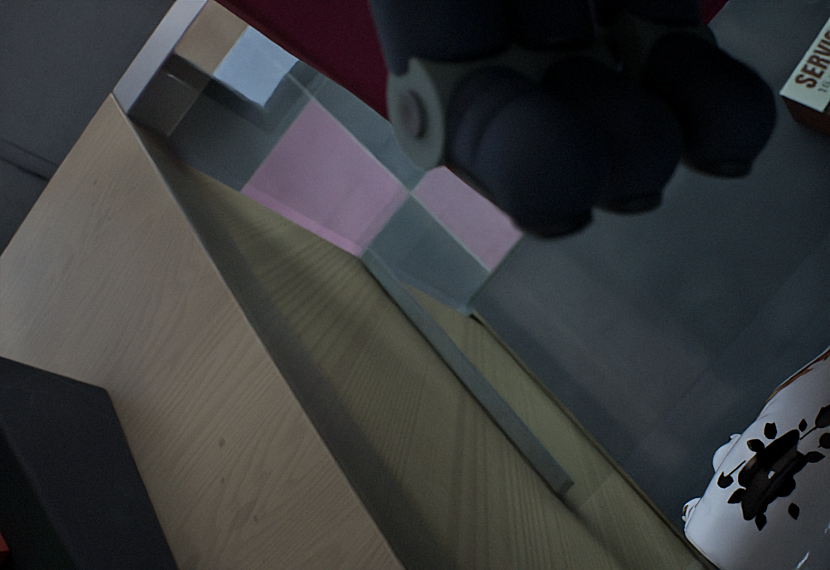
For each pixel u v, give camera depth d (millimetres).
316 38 236
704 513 188
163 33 606
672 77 87
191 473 418
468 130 76
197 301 463
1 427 395
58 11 2227
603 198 83
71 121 2435
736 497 180
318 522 354
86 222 581
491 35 80
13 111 2327
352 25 238
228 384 422
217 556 386
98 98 2436
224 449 408
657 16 91
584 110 74
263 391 404
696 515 191
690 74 85
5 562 377
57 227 610
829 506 170
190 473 418
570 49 90
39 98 2344
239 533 382
